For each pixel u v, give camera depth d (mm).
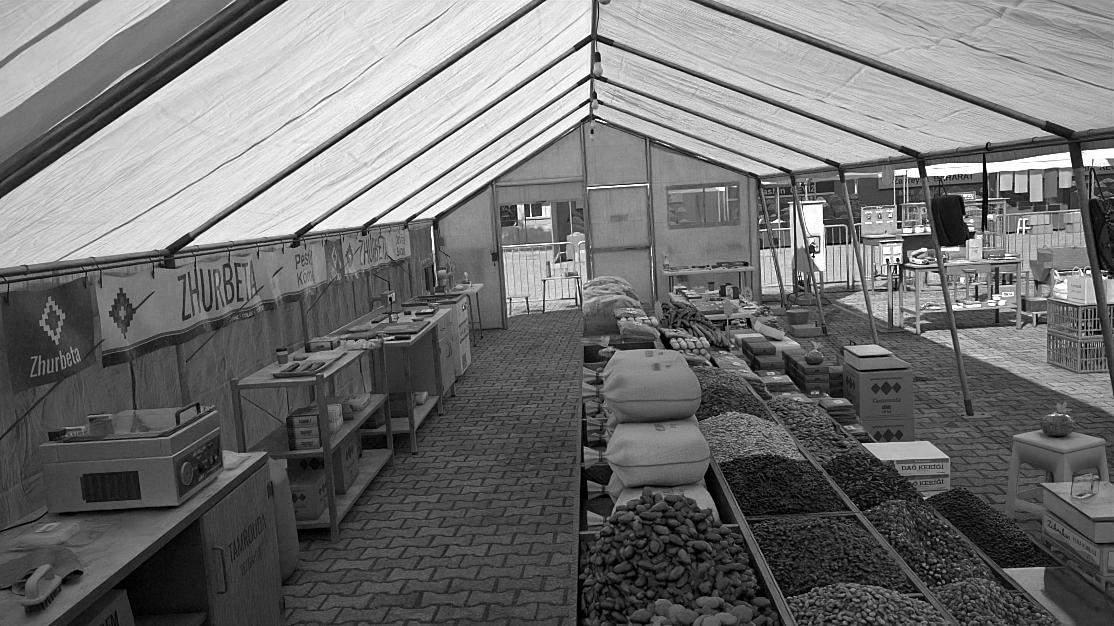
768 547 2144
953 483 5182
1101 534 2777
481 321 12723
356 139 4810
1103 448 4376
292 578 4423
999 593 2174
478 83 5127
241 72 2871
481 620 3850
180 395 4771
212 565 3044
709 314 7570
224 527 3155
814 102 5579
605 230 12504
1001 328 10198
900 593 1978
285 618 3997
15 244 3133
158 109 2796
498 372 9470
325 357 5458
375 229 8832
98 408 4017
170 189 3506
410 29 3417
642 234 12497
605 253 12546
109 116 2537
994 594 2149
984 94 4309
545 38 5278
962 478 5258
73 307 3679
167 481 2940
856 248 8422
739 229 12458
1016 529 3144
